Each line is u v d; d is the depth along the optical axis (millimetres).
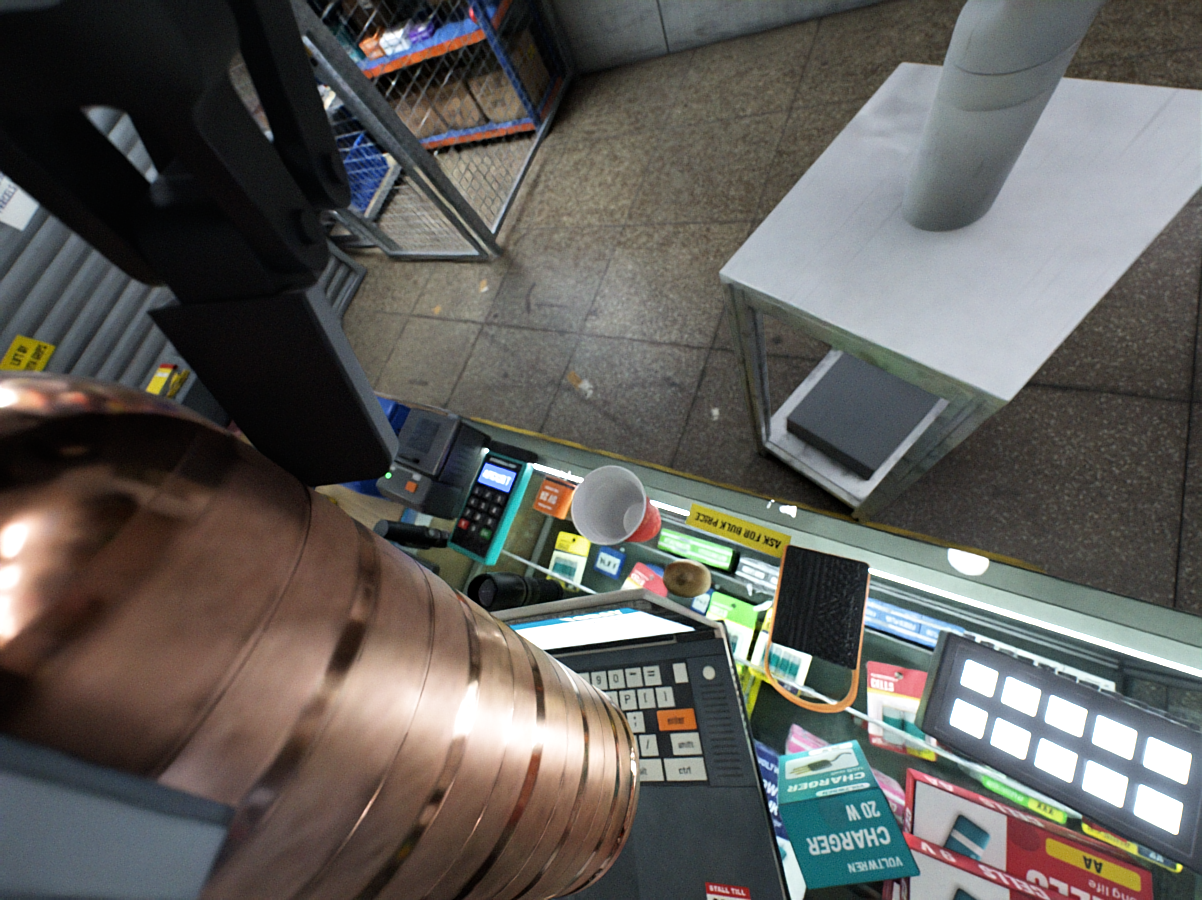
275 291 61
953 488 1116
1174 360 1025
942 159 420
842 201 551
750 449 1363
